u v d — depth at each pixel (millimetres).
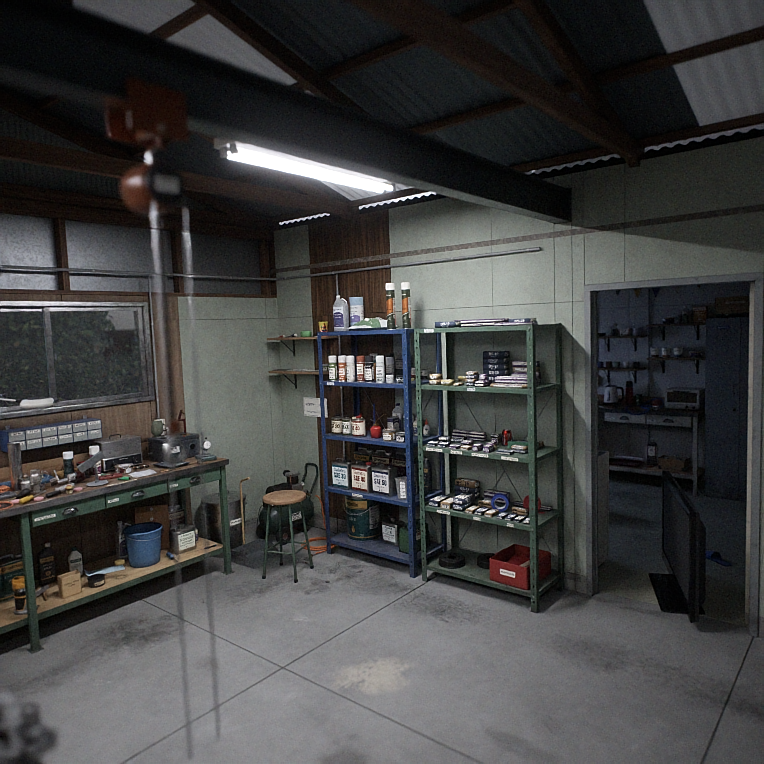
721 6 2582
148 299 4771
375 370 4785
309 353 5562
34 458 4160
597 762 2535
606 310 7103
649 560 4618
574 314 3974
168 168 1714
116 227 4646
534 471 3769
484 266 4356
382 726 2814
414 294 4764
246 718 2909
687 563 3630
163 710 2995
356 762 2587
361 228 5041
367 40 3093
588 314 3907
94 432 4326
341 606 4044
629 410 6519
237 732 2809
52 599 3845
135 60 1706
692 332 6549
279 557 4958
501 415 4377
